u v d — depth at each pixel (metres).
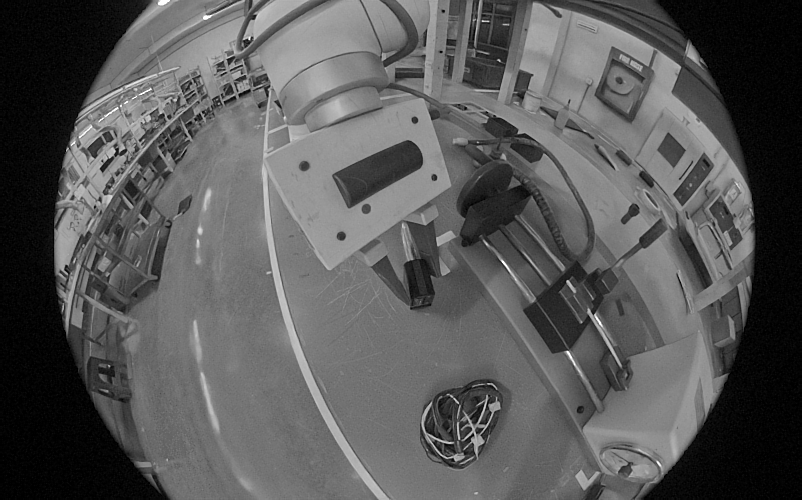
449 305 0.227
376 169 0.125
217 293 0.986
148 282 0.932
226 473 0.338
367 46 0.086
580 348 0.167
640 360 0.112
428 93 0.502
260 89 2.715
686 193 0.674
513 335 0.197
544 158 0.420
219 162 1.888
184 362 0.683
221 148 2.130
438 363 0.191
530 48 1.728
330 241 0.129
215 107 4.435
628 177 0.450
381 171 0.126
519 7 0.304
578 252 0.267
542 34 1.416
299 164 0.104
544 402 0.155
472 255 0.238
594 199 0.349
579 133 0.590
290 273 0.245
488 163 0.205
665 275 0.230
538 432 0.134
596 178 0.403
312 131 0.115
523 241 0.251
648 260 0.256
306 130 0.431
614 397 0.107
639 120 1.107
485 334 0.207
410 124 0.142
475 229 0.218
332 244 0.130
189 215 1.380
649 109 0.892
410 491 0.106
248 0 0.054
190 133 2.704
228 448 0.458
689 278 0.211
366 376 0.183
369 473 0.119
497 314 0.214
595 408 0.120
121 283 0.697
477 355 0.195
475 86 0.769
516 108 0.628
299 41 0.068
